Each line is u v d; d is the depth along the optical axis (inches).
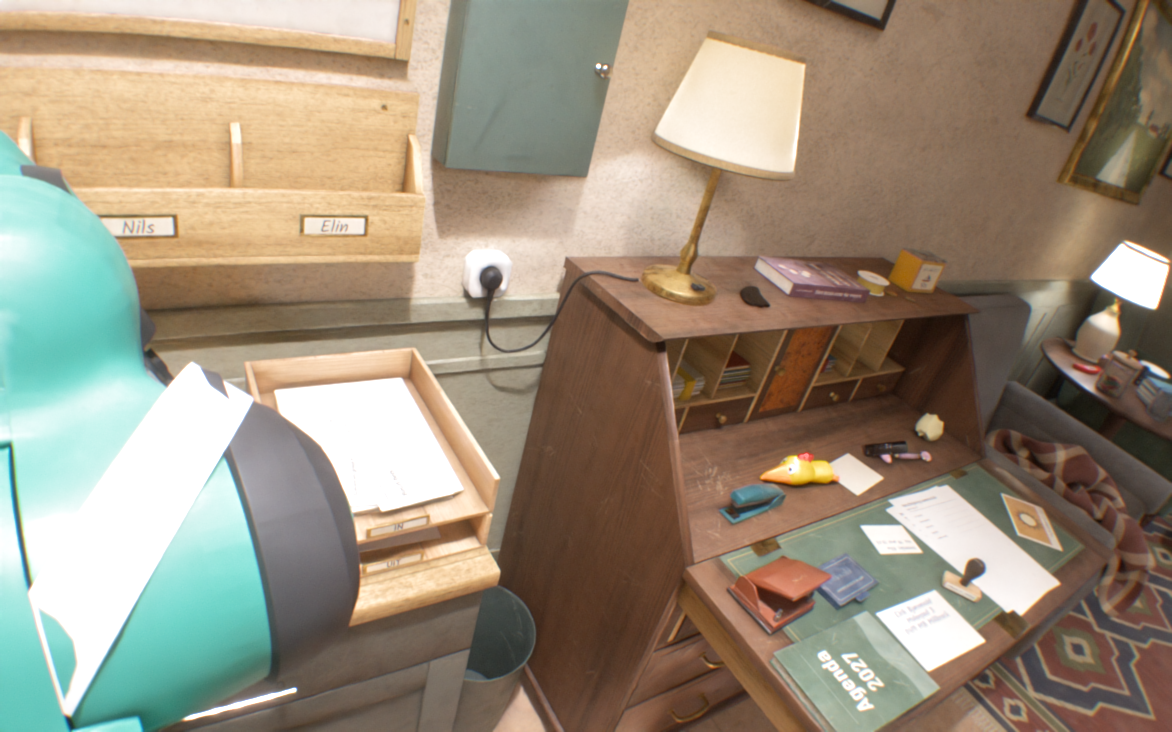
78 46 27.09
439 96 36.67
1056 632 82.08
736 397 52.18
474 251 43.71
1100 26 65.56
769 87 35.61
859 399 63.57
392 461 34.20
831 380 58.53
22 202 8.27
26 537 6.46
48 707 6.20
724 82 35.97
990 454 68.14
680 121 37.93
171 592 7.15
